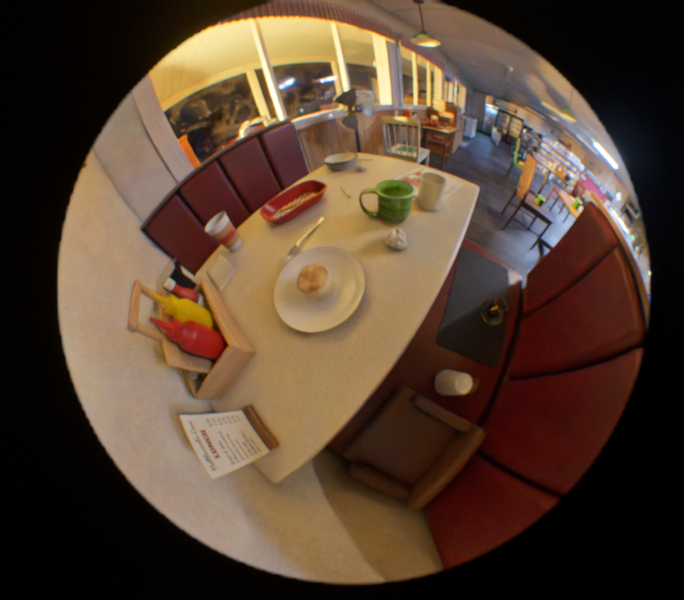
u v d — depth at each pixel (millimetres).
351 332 300
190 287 341
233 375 261
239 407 241
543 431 99
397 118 995
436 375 460
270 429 219
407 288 327
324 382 261
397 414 370
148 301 256
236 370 264
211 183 581
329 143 1174
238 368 268
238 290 383
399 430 345
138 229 316
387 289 332
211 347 214
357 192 516
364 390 248
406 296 319
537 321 353
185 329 173
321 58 1302
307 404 244
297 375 271
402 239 347
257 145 652
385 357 271
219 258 462
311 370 274
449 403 418
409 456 296
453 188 489
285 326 320
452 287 613
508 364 480
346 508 157
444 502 144
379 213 414
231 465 99
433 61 807
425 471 257
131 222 259
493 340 483
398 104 1355
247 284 388
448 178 529
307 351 292
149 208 382
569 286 231
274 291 340
